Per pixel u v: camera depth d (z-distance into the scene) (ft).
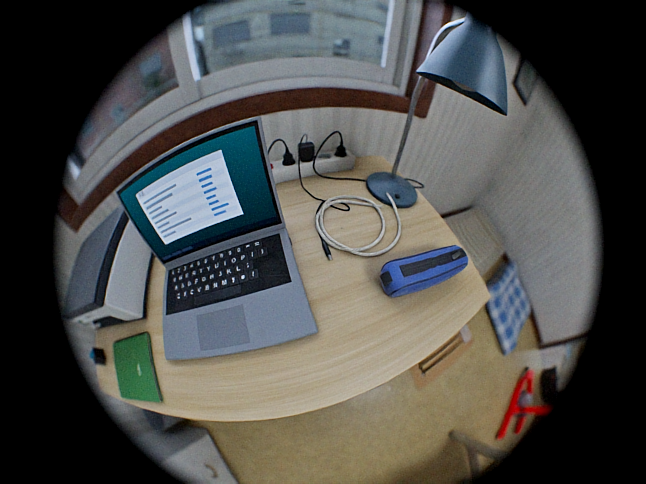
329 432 1.716
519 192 2.570
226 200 0.742
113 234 0.448
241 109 0.871
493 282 3.064
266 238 0.946
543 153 1.240
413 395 2.061
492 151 2.180
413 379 2.248
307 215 1.119
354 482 0.904
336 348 0.696
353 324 0.761
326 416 1.913
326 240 0.986
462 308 0.785
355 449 1.472
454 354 2.406
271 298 0.763
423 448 1.265
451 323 0.741
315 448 1.490
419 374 2.277
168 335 0.574
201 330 0.632
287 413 0.503
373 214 1.149
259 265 0.852
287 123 1.156
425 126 1.510
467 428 1.275
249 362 0.627
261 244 0.919
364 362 0.659
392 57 0.927
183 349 0.556
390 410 1.935
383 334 0.732
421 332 0.728
